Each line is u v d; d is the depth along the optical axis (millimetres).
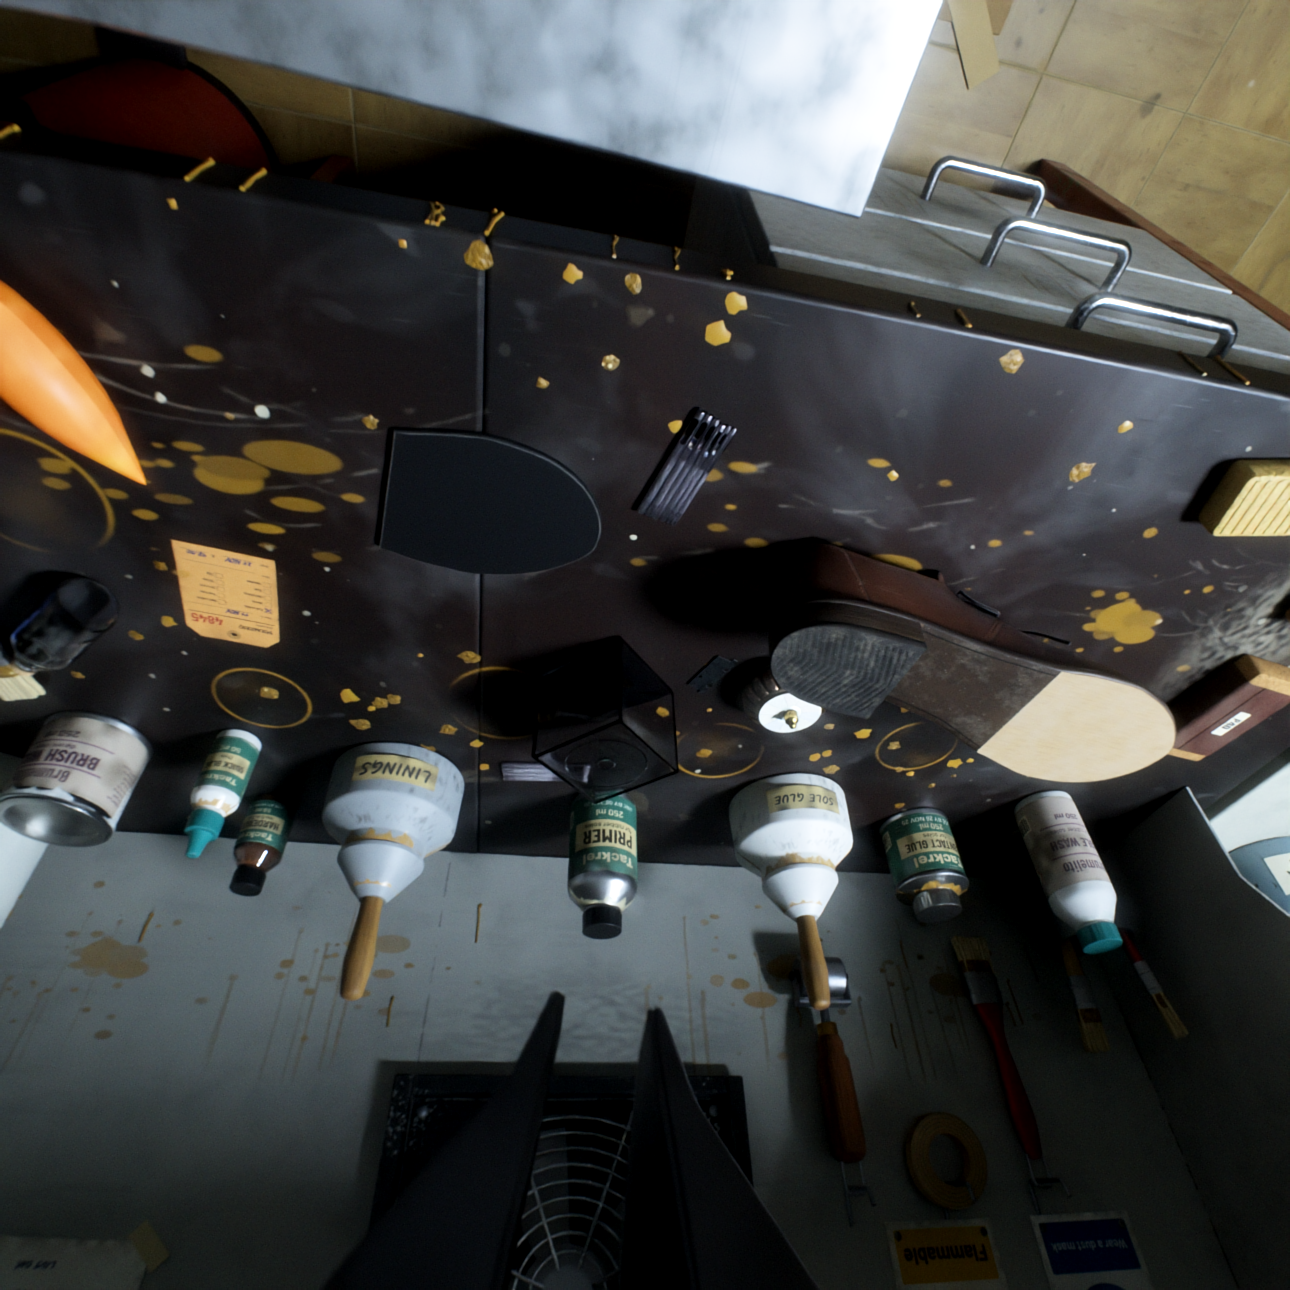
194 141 889
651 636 550
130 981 632
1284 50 1015
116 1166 548
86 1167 544
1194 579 532
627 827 677
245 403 400
